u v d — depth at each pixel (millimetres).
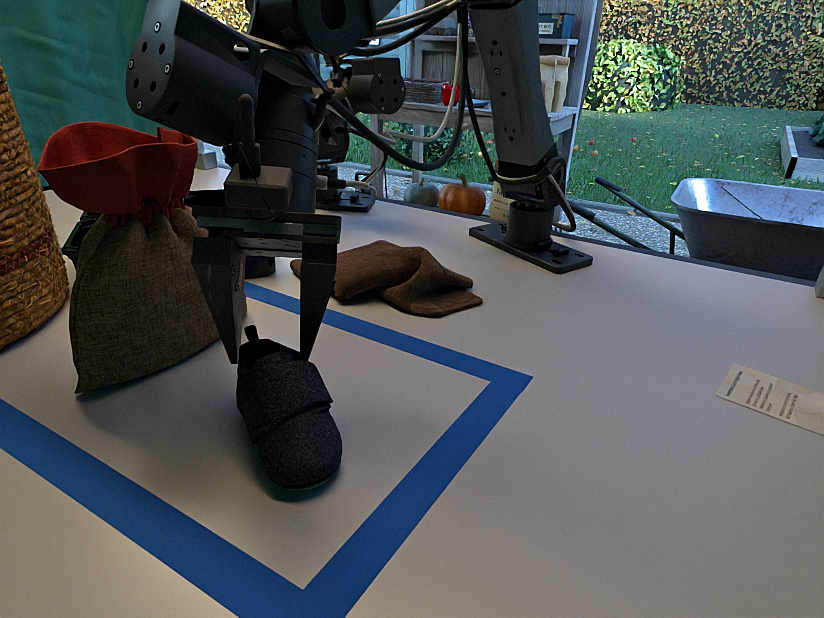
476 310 605
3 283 483
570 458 394
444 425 424
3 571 303
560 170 706
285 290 639
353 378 478
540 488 367
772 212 2215
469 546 324
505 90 617
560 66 2127
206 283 369
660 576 310
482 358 514
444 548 322
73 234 617
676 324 588
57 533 326
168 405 437
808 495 370
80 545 319
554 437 415
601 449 404
